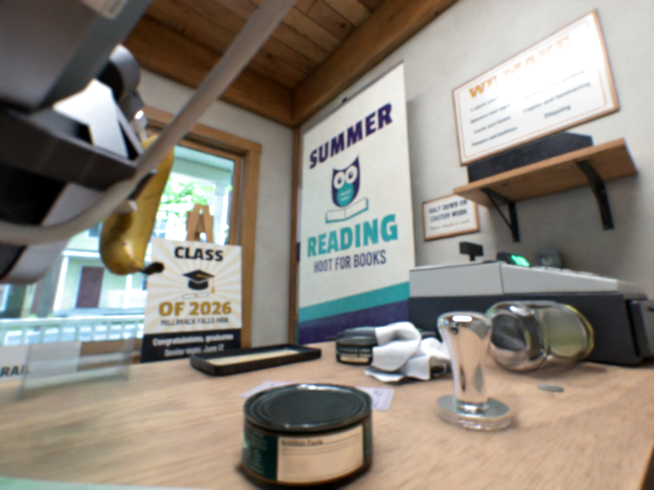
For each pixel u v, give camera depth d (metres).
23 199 0.101
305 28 1.906
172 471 0.175
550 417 0.248
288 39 1.986
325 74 2.133
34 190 0.103
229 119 2.140
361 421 0.173
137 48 1.753
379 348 0.391
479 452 0.193
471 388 0.244
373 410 0.269
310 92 2.265
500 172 0.904
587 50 0.986
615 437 0.212
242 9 1.774
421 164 1.465
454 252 1.272
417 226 1.437
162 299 1.415
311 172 1.884
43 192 0.105
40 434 0.225
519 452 0.193
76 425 0.241
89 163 0.092
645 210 0.839
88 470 0.177
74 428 0.236
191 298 1.499
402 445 0.203
